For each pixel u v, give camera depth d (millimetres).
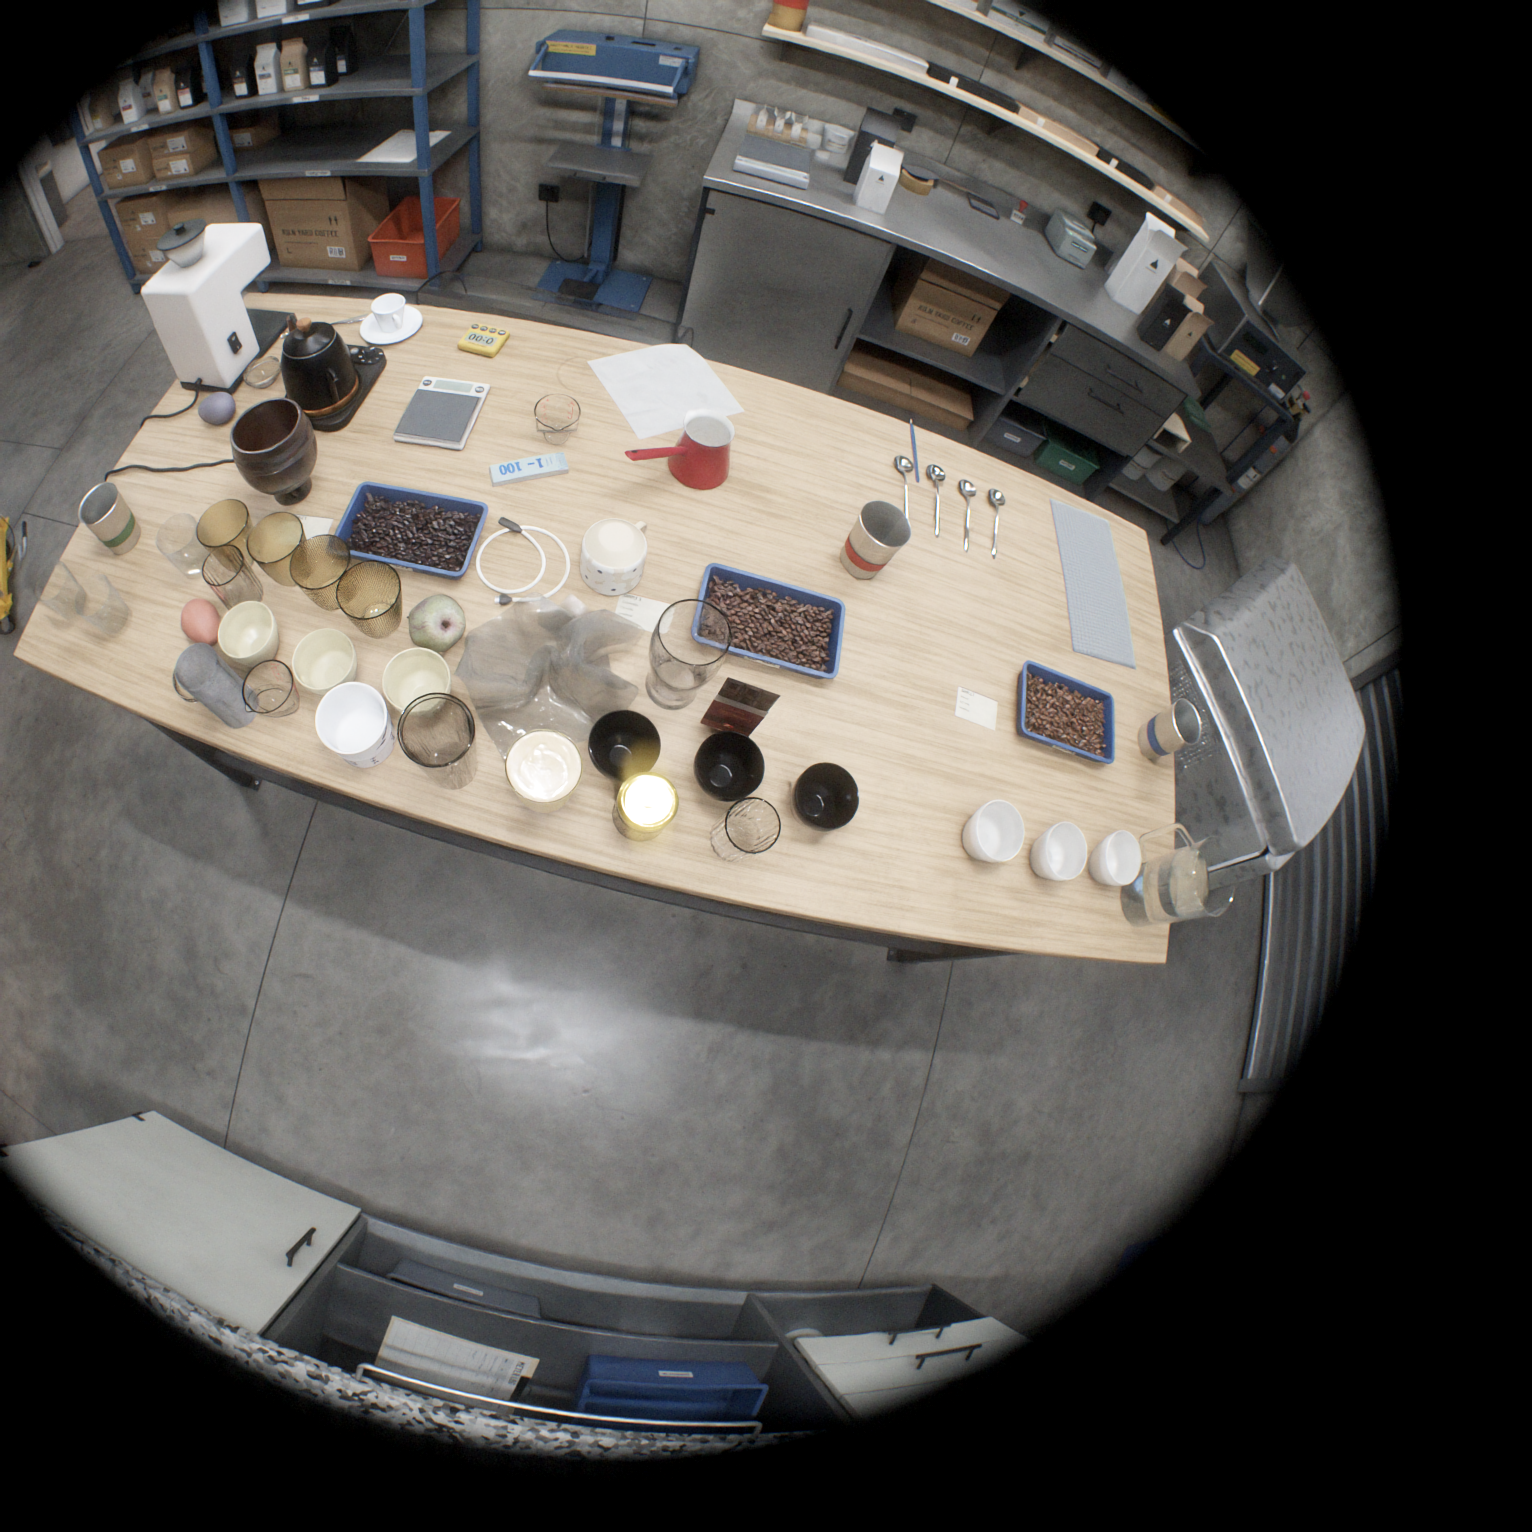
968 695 981
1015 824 859
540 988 1638
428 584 973
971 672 998
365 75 1658
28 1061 1310
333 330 964
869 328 2062
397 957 1631
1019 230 1778
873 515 997
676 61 1588
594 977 1660
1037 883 876
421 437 1050
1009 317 2040
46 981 1432
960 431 2355
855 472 1125
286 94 1603
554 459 1060
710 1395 873
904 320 2032
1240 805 1061
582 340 1192
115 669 878
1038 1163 1469
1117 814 927
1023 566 1092
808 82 1679
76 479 2099
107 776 1708
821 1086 1578
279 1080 1458
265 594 946
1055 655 1028
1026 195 1774
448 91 1955
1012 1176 1455
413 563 944
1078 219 1692
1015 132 1554
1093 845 904
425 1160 1423
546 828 859
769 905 844
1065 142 1368
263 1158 1356
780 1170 1477
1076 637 1044
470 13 1569
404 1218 1344
